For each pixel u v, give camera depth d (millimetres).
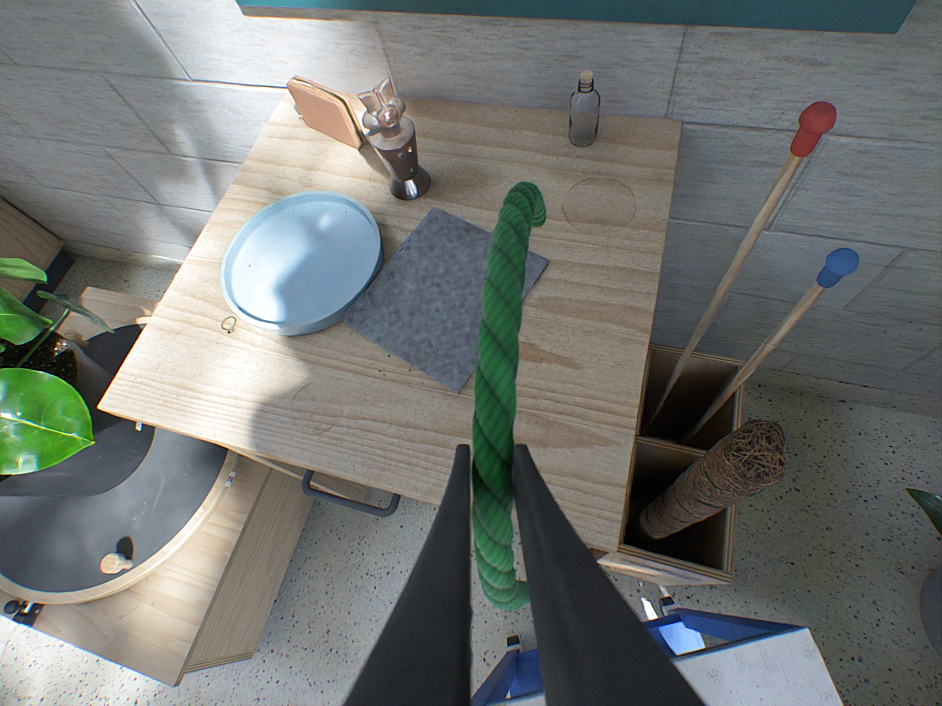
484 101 778
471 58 718
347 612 1243
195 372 633
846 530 1184
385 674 57
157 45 855
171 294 692
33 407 762
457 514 96
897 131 647
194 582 999
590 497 510
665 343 1303
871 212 769
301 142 791
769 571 1168
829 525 1193
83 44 901
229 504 1059
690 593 1169
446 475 538
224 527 1039
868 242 823
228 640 1079
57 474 897
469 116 769
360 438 568
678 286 1069
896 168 693
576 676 59
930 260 822
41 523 1042
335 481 1160
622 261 624
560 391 562
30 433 758
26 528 1042
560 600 71
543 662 80
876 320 994
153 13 797
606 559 934
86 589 974
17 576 1001
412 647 61
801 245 869
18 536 1036
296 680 1193
